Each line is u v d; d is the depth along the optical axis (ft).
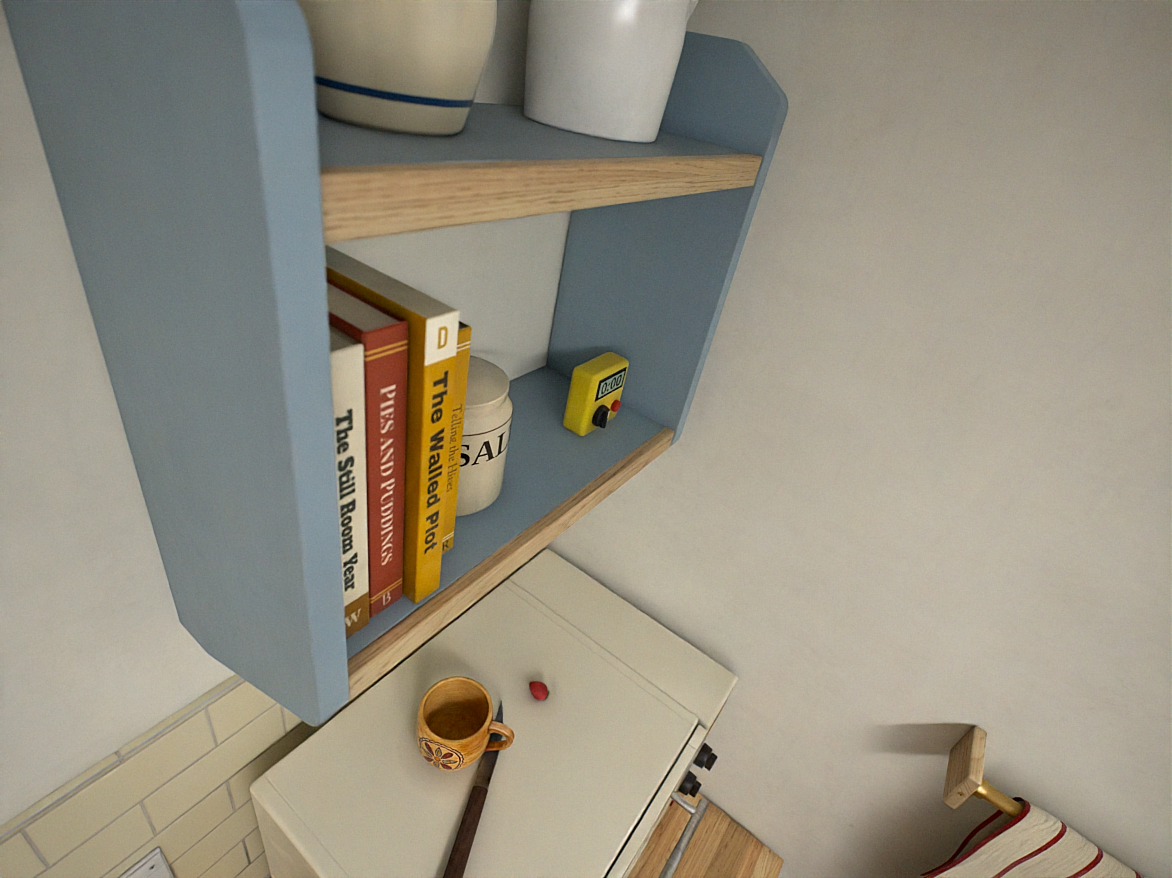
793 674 2.832
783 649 2.814
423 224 0.932
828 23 1.849
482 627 2.901
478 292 2.217
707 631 3.059
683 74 1.987
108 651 1.648
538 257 2.416
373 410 1.164
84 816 1.801
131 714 1.807
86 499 1.417
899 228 1.933
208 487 1.197
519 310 2.475
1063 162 1.649
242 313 0.847
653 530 3.029
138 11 0.727
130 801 1.923
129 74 0.794
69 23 0.842
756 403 2.447
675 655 2.962
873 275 2.026
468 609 3.300
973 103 1.716
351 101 1.061
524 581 3.192
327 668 1.250
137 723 1.841
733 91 1.916
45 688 1.548
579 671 2.791
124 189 0.931
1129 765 2.103
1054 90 1.609
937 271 1.913
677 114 2.046
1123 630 1.966
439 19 0.994
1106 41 1.522
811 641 2.705
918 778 2.631
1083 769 2.200
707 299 2.223
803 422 2.358
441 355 1.190
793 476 2.466
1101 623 1.996
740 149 1.966
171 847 2.187
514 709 2.578
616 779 2.405
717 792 3.464
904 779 2.676
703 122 2.005
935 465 2.126
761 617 2.823
